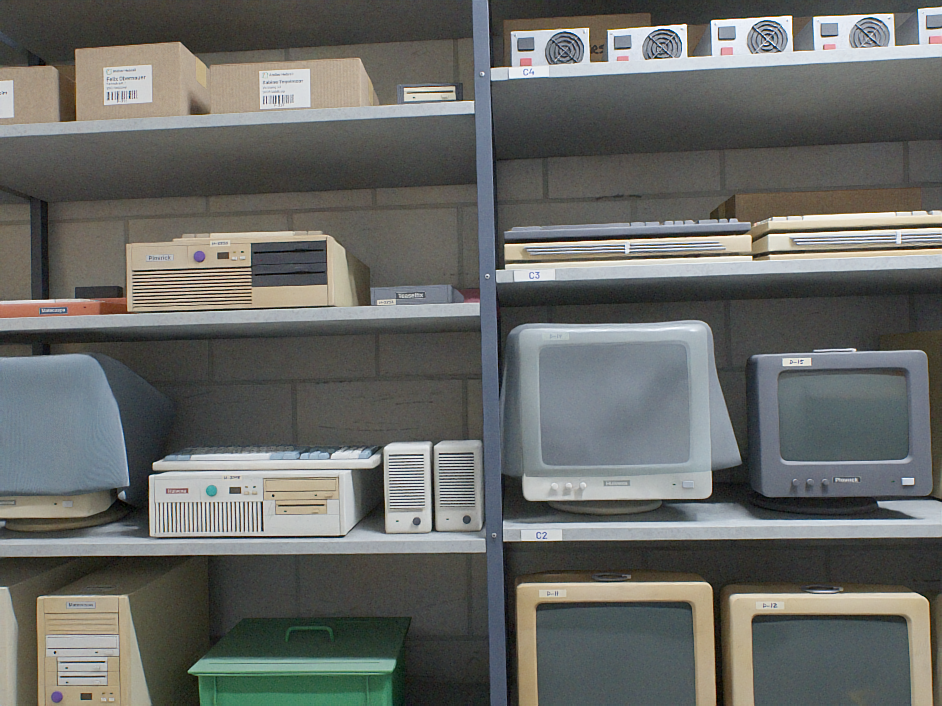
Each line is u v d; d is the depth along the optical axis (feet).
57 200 6.203
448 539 4.354
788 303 5.898
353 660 4.626
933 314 5.815
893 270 4.230
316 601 6.116
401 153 5.132
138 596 4.723
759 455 4.331
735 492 5.349
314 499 4.499
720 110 4.982
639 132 5.403
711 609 4.310
